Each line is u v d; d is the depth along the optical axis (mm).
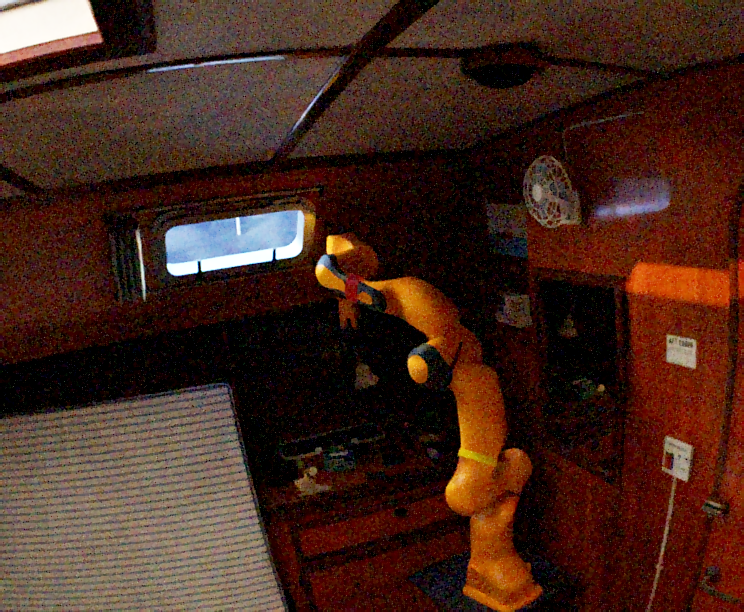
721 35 597
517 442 1656
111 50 443
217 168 1337
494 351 1731
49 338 1326
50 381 1776
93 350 1876
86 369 1850
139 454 1295
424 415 1982
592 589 1292
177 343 2028
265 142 1174
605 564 1237
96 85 586
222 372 2092
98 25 374
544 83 952
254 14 485
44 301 1263
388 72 794
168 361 2008
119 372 1912
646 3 504
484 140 1571
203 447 1352
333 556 1543
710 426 894
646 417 1083
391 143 1433
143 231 1338
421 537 1638
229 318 1637
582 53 753
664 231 975
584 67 835
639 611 1085
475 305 1812
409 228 1769
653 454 1063
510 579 1177
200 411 1379
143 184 1260
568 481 1399
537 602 1151
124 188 1240
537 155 1349
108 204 1246
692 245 907
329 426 2158
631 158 1028
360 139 1319
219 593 1240
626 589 1144
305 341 1975
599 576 1262
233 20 490
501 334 1674
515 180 1468
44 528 1148
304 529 1502
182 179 1306
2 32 385
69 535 1168
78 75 533
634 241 1066
